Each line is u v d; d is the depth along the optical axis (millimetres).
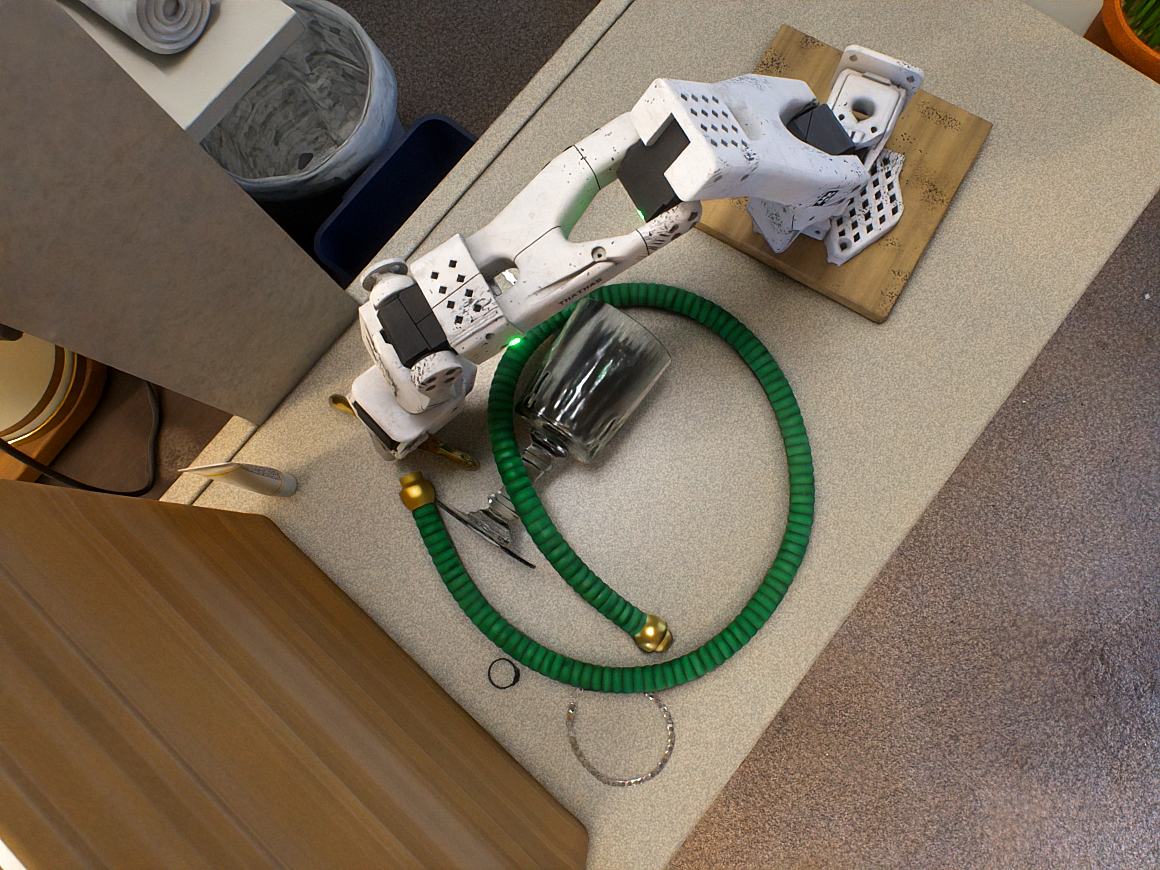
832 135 390
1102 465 1401
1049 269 522
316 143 1518
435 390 360
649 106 316
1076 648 1344
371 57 1151
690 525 499
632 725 477
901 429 505
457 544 502
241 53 508
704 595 490
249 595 377
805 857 1298
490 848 343
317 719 321
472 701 483
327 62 1319
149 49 486
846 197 394
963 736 1324
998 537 1384
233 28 512
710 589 491
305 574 470
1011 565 1374
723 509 500
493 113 1580
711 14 568
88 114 278
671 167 316
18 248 289
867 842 1299
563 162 342
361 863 258
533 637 489
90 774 199
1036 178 534
